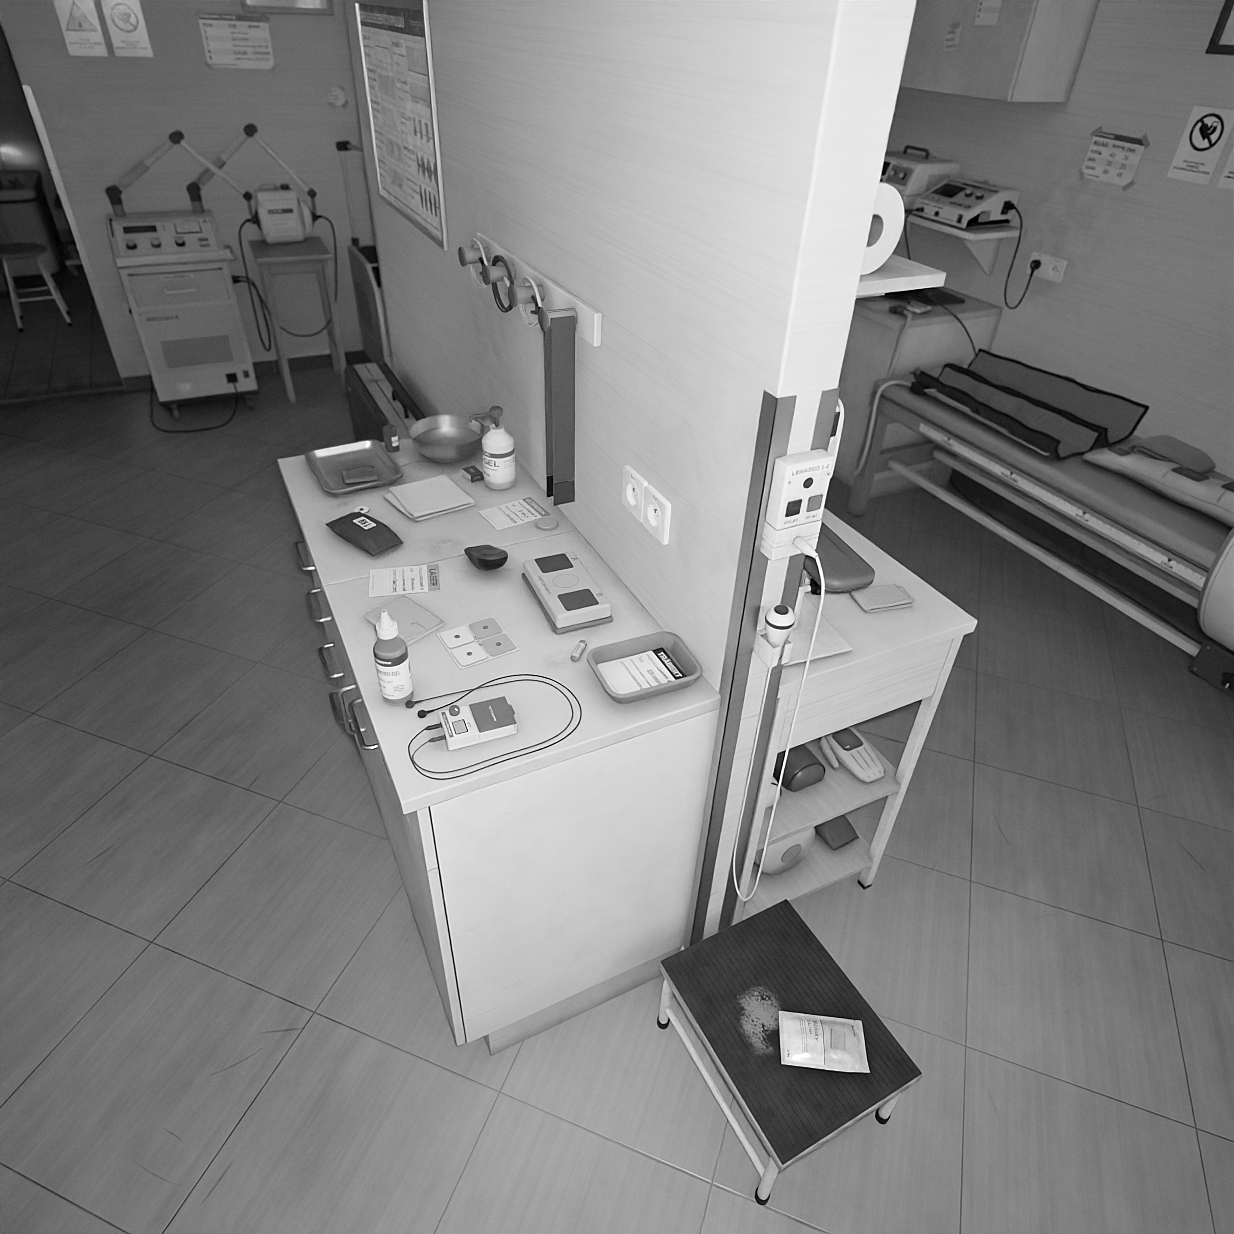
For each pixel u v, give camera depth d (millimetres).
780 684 1422
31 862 2065
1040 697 2724
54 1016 1762
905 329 3270
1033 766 2470
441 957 1458
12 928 1920
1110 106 2907
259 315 4521
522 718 1330
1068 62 2939
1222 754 2543
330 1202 1512
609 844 1486
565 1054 1741
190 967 1862
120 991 1811
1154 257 2898
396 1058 1721
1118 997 1893
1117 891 2125
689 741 1421
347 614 1532
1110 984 1918
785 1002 1616
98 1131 1590
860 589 1643
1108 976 1934
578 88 1325
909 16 847
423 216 2281
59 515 3394
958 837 2245
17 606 2896
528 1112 1648
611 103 1244
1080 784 2419
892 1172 1588
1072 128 3045
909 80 3256
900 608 1619
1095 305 3129
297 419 4239
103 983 1824
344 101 4151
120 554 3182
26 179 5823
